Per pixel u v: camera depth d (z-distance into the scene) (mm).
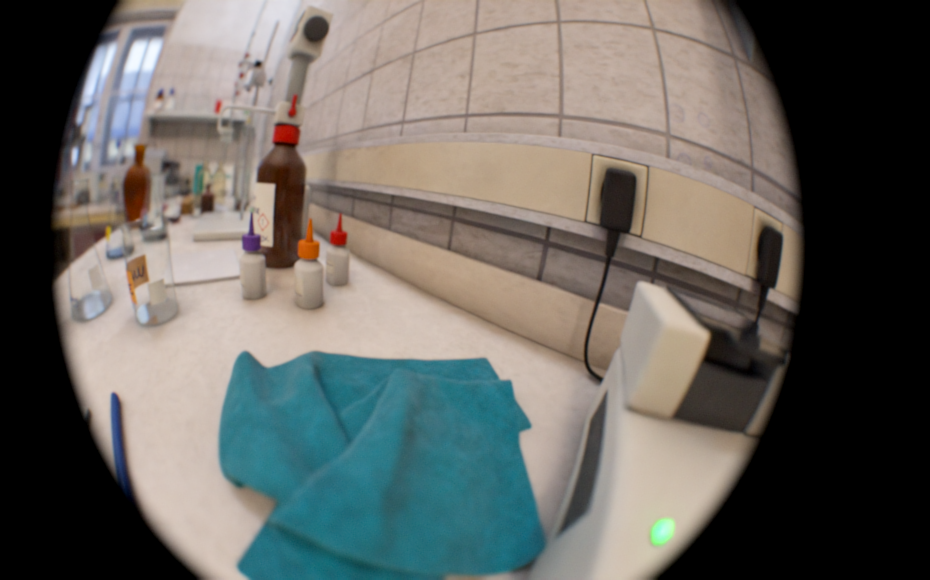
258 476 55
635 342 88
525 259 296
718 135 98
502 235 317
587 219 203
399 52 440
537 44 251
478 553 52
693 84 109
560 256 264
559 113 250
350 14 610
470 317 325
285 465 67
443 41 361
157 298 123
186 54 773
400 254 429
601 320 214
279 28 1332
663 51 128
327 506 52
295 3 1326
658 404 54
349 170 485
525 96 277
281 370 156
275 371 153
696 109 116
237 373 117
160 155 723
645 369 63
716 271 99
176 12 492
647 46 144
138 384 57
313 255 264
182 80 839
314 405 115
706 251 109
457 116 355
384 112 474
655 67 145
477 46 316
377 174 419
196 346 134
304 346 199
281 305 256
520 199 252
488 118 319
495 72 302
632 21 146
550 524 63
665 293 94
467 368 213
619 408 74
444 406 152
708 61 77
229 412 85
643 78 162
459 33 336
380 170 413
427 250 386
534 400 173
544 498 82
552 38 235
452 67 353
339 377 169
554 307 255
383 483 71
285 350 185
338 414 135
